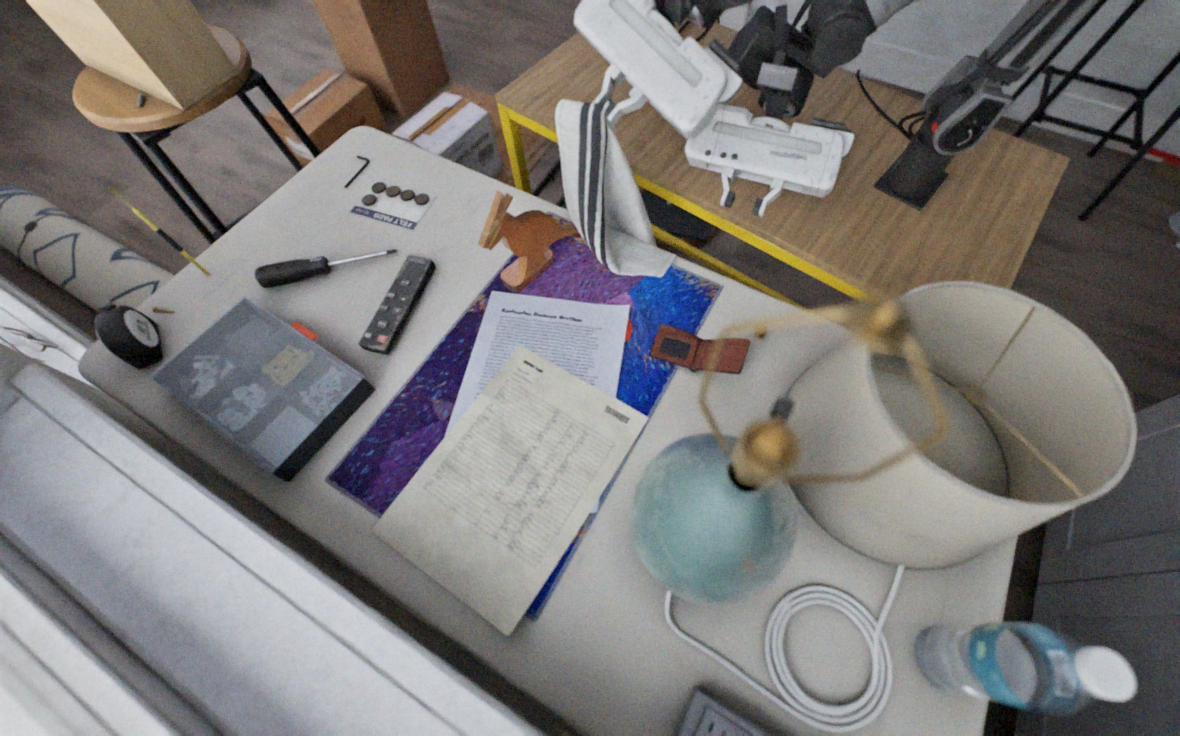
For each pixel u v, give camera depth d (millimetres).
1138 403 1447
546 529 590
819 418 544
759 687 512
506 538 586
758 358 697
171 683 415
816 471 558
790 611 530
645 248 788
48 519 479
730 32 1007
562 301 743
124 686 358
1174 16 1612
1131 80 1779
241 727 400
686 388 677
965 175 809
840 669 522
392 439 646
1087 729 868
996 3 1800
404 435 649
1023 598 1213
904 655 528
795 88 590
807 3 615
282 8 2503
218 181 1929
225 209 1859
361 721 401
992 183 800
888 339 181
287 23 2440
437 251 795
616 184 710
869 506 508
